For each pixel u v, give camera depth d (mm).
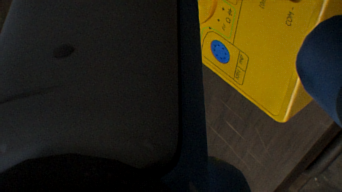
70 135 52
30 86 57
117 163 51
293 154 289
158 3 68
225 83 300
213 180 177
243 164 325
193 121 61
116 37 61
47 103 55
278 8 215
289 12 212
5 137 53
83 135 52
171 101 57
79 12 65
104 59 58
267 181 316
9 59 62
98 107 53
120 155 51
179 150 54
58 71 58
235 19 234
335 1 202
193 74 68
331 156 456
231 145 324
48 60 60
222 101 310
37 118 53
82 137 51
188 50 69
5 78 60
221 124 321
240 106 301
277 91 238
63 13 66
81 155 51
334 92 147
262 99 247
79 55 59
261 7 221
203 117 66
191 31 74
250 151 314
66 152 51
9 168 52
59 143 52
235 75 252
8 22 69
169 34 64
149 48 60
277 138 292
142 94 55
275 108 244
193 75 67
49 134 52
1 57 63
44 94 56
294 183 1523
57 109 54
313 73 155
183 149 55
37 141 52
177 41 66
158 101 55
